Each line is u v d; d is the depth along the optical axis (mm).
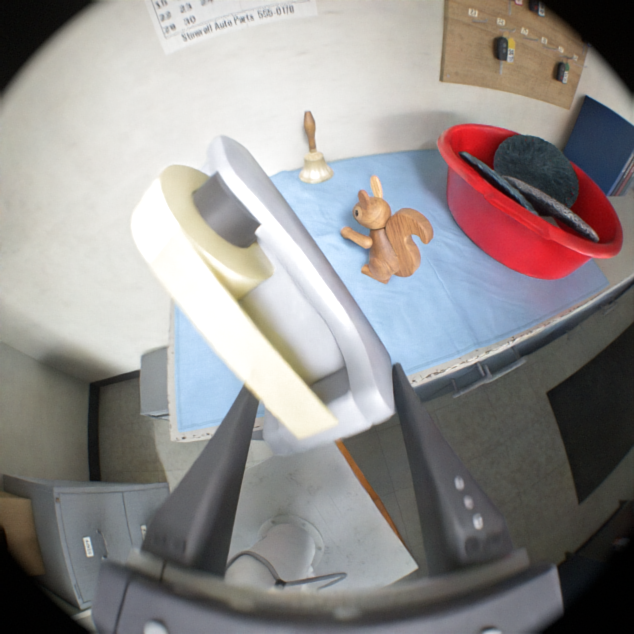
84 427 1102
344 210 464
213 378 336
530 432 932
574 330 1119
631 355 908
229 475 69
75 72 187
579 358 1034
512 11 177
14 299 537
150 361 1070
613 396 847
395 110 471
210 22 226
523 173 359
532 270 312
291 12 244
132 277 714
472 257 378
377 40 313
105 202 468
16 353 741
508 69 330
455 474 58
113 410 1273
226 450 73
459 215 376
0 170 226
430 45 317
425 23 268
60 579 247
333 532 345
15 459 533
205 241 77
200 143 448
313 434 93
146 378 1029
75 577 282
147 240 71
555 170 319
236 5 209
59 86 189
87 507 517
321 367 122
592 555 393
